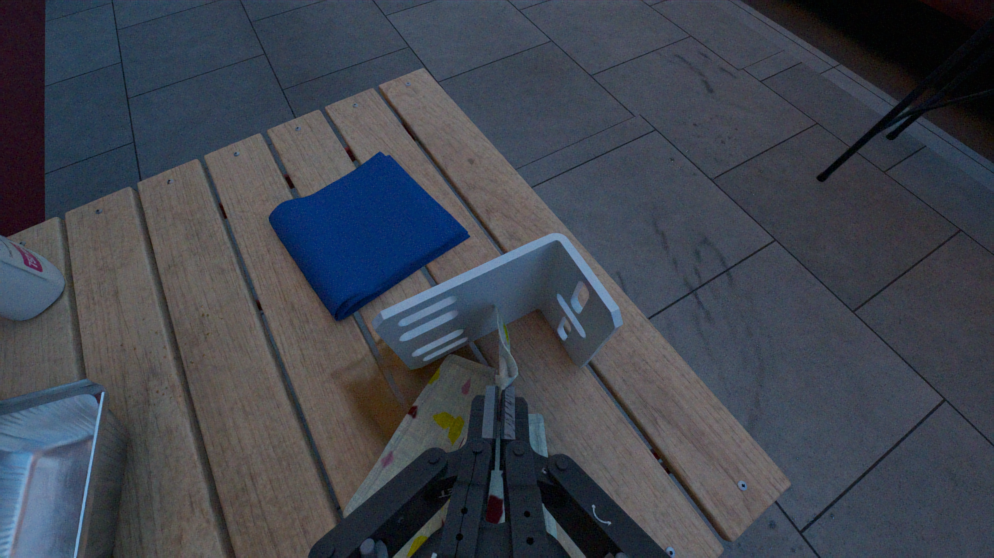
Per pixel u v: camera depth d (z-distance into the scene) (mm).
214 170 420
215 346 326
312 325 335
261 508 271
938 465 916
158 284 362
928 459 923
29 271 321
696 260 1188
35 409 262
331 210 382
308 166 422
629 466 283
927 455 927
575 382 312
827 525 862
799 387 1007
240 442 291
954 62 929
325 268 341
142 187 409
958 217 1263
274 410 302
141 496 274
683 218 1263
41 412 266
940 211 1275
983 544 840
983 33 866
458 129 448
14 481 272
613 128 1460
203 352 324
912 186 1326
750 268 1175
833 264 1180
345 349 325
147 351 324
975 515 867
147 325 335
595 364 319
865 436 949
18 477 275
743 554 838
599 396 306
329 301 328
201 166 426
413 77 493
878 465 918
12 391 309
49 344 327
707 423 297
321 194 395
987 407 978
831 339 1068
